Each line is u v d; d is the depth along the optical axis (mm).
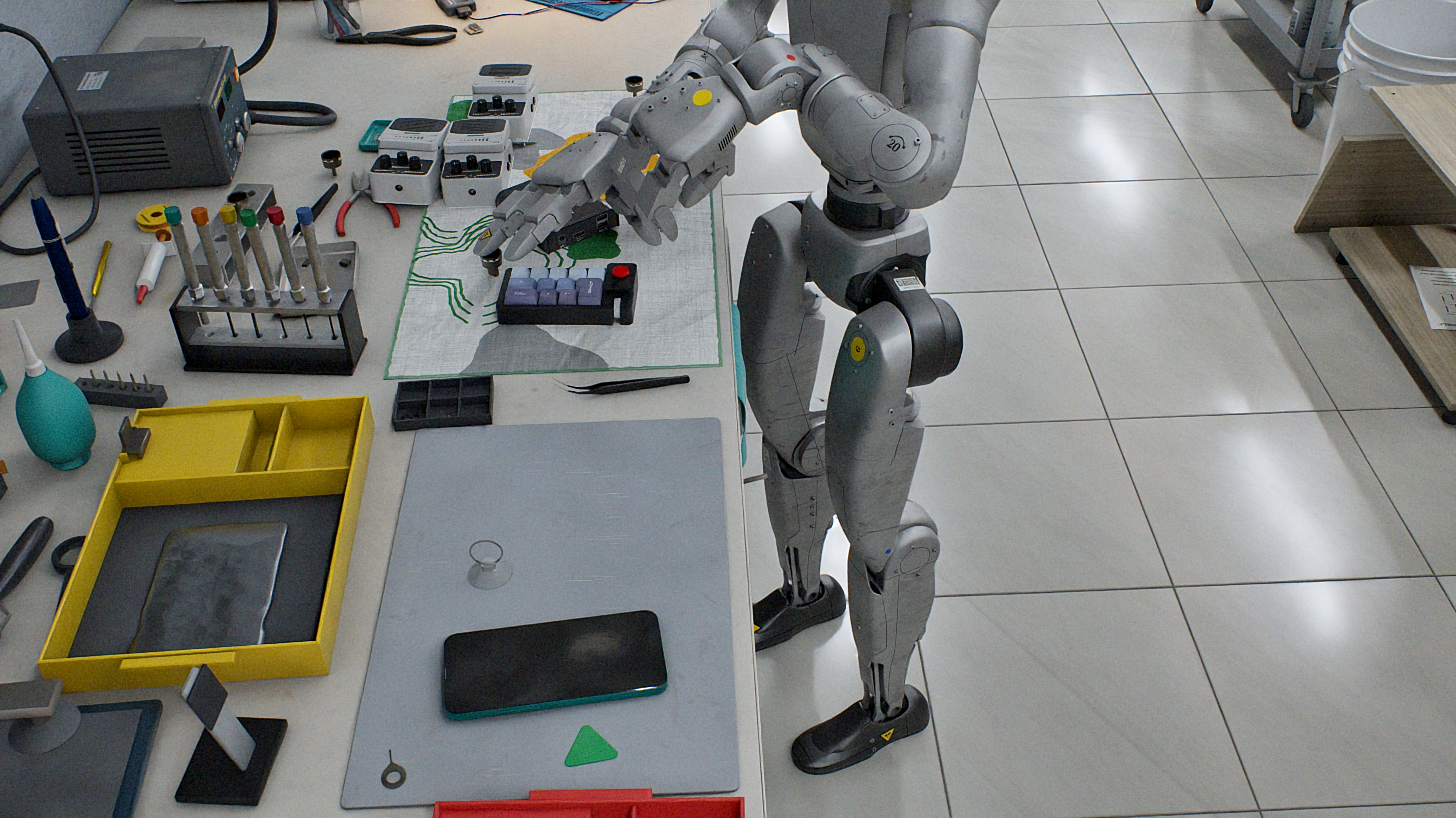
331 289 1449
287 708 1034
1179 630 2115
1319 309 2741
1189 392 2550
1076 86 3480
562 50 1879
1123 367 2610
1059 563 2225
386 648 1073
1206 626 2120
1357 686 2027
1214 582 2189
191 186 1608
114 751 990
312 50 1892
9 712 919
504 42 1901
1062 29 3734
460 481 1218
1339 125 2972
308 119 1705
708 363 1345
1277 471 2383
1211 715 1992
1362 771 1915
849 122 1246
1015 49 3645
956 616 2143
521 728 1013
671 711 1023
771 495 1962
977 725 1985
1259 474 2378
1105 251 2911
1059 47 3650
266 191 1556
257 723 1011
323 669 1052
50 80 1598
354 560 1151
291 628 1089
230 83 1638
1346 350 2638
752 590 2191
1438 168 2431
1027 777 1916
